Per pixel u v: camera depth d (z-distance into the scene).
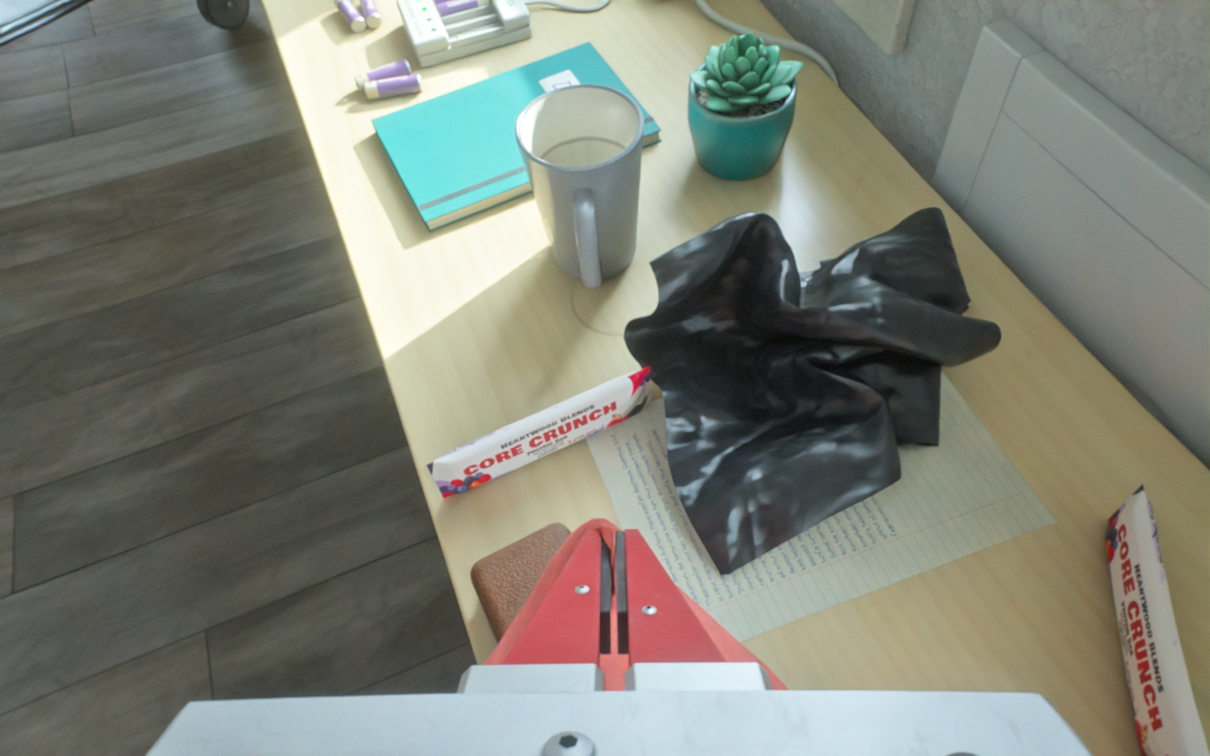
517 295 0.642
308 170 1.860
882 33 0.698
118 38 2.171
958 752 0.096
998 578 0.495
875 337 0.515
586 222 0.541
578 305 0.632
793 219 0.665
